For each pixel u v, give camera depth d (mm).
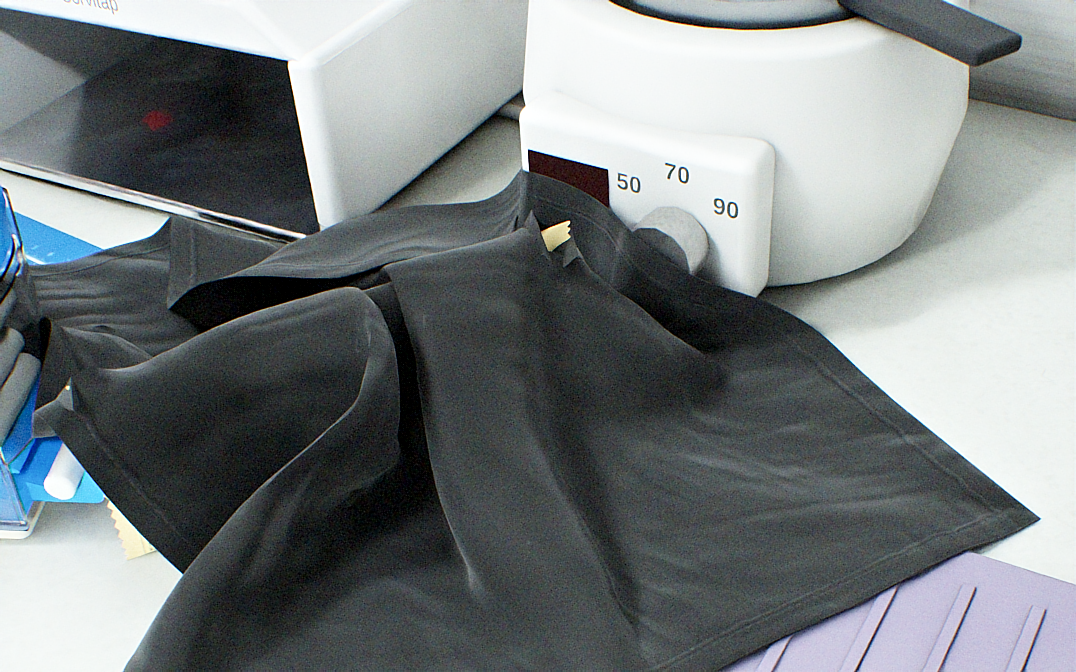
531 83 518
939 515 430
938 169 516
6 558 438
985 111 619
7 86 625
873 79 463
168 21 522
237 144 604
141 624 415
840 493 437
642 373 456
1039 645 388
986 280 523
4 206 408
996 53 429
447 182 593
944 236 546
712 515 428
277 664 398
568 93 493
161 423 404
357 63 523
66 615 419
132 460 402
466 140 619
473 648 399
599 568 396
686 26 467
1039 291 517
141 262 552
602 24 471
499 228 542
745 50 453
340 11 521
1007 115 616
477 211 556
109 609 420
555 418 437
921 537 419
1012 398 472
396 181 568
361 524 432
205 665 391
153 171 592
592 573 394
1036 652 386
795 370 486
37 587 428
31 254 563
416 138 571
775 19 464
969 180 576
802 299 519
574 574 393
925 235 547
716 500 433
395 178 567
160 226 579
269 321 412
